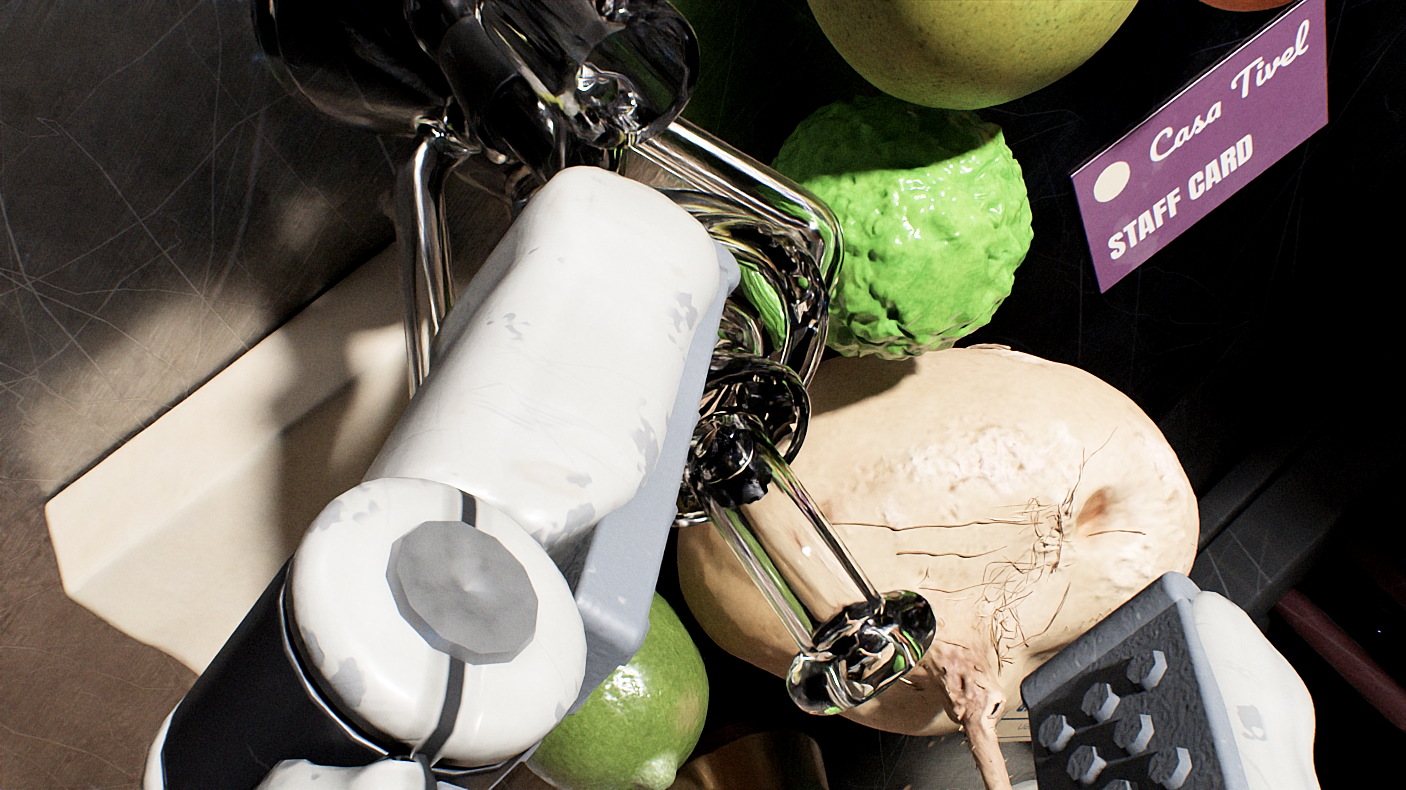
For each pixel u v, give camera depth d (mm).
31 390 261
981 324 288
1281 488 595
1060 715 97
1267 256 449
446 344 81
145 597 271
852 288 276
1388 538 622
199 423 272
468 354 66
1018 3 228
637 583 60
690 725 339
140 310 262
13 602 291
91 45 226
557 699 51
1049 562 314
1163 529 315
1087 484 306
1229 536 603
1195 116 380
